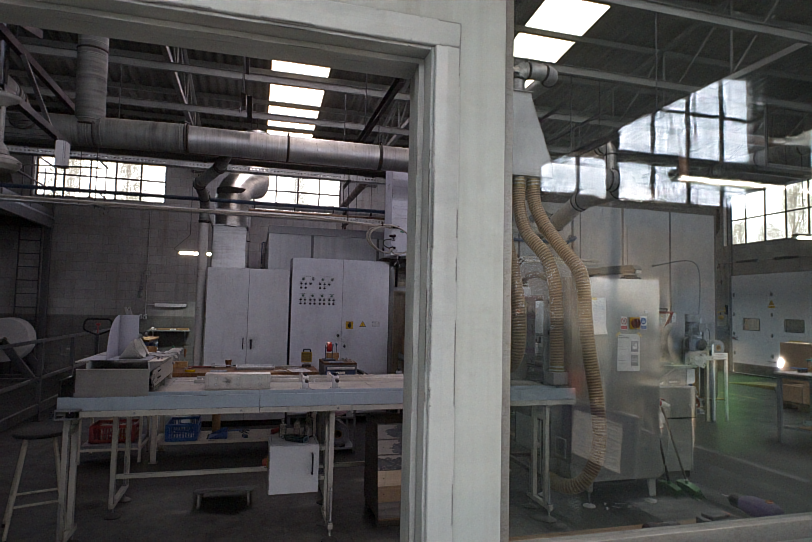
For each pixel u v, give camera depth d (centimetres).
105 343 1201.5
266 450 587.3
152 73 1051.6
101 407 330.5
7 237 1163.1
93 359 345.2
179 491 452.6
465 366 106.7
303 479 372.2
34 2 94.6
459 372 106.3
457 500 104.7
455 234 106.8
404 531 113.9
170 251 1247.5
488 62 111.7
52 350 1173.6
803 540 132.3
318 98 1151.2
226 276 703.3
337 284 740.8
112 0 94.1
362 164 600.0
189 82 1031.1
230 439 557.5
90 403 329.0
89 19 98.2
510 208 117.0
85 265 1199.6
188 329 1234.6
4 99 338.2
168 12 97.5
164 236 1245.9
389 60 111.7
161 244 1243.2
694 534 125.1
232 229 767.2
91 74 523.7
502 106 112.0
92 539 357.3
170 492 449.7
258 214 747.5
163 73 1054.9
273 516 403.4
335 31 104.1
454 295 106.0
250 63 1023.8
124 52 970.1
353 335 742.8
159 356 365.3
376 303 753.7
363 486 476.0
